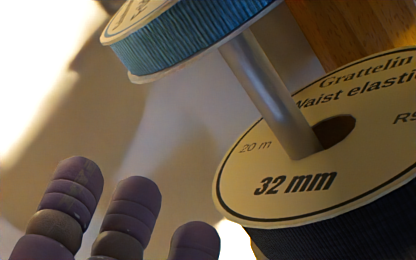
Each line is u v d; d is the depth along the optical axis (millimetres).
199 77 256
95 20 239
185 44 139
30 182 271
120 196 139
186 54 141
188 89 258
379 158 156
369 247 161
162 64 149
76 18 238
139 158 271
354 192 153
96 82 252
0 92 249
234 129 269
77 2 235
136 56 155
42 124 258
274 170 193
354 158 164
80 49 244
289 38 252
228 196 203
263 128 221
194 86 257
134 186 139
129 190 138
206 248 136
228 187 208
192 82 256
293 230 171
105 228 137
